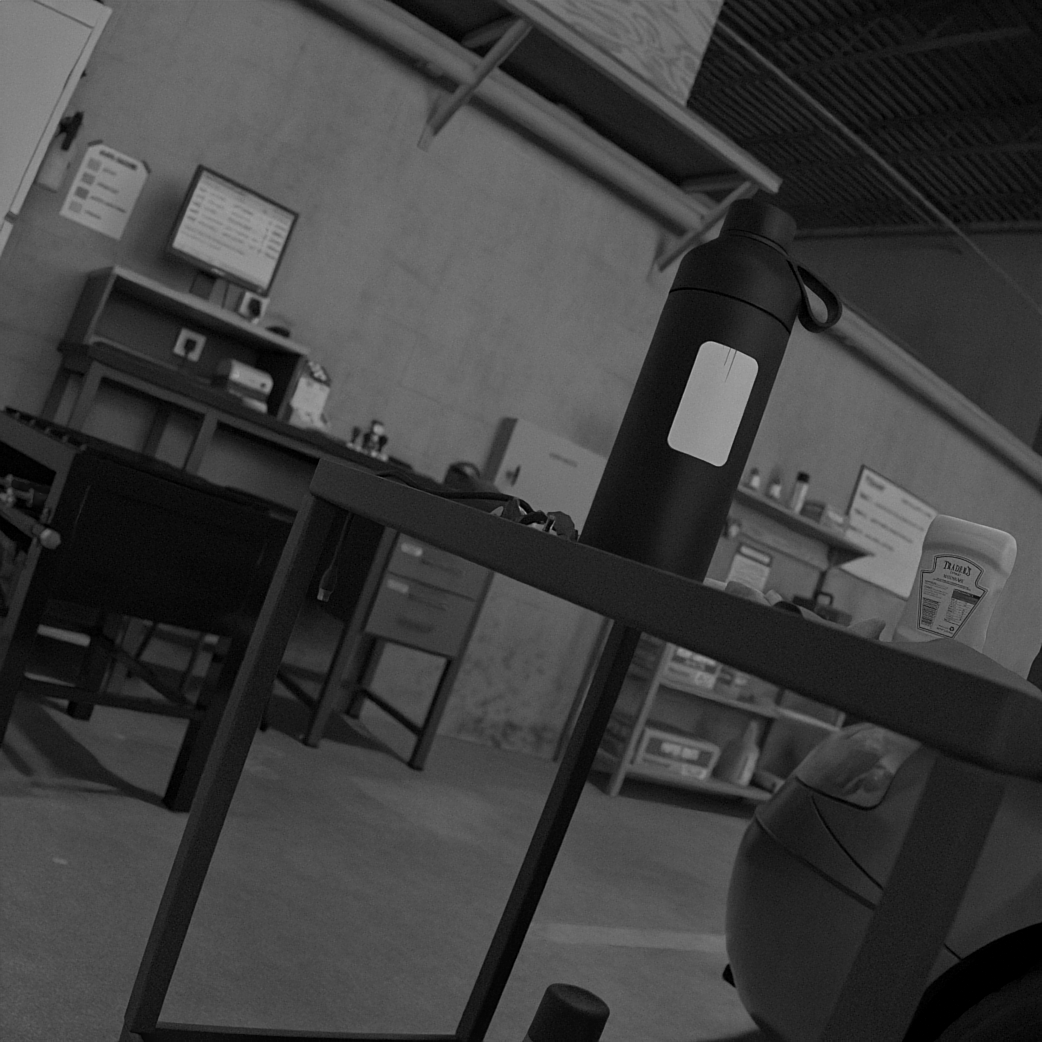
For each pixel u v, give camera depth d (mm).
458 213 3844
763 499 4541
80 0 2605
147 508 1995
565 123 3801
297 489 3685
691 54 3791
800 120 10376
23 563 1895
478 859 2701
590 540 677
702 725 4955
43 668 2876
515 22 3422
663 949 2472
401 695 4044
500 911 2356
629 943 2436
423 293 3822
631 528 660
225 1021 1423
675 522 657
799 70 8592
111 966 1443
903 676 416
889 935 382
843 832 1346
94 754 2352
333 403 3706
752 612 489
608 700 1120
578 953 2252
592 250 4187
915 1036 1215
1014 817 1126
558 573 608
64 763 2209
